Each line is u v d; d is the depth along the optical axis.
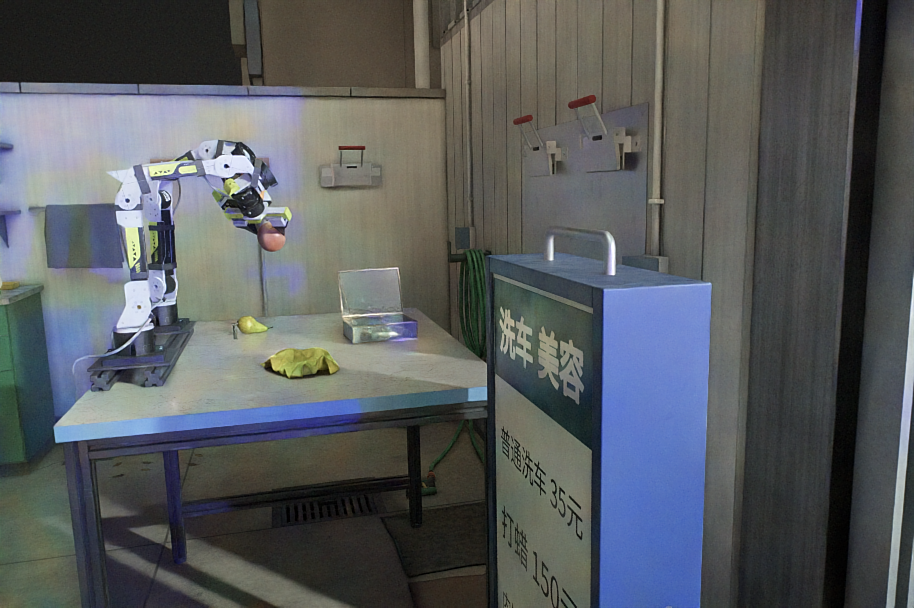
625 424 0.928
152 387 1.667
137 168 1.685
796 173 1.442
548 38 2.603
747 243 1.582
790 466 1.512
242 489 3.243
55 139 3.687
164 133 3.815
